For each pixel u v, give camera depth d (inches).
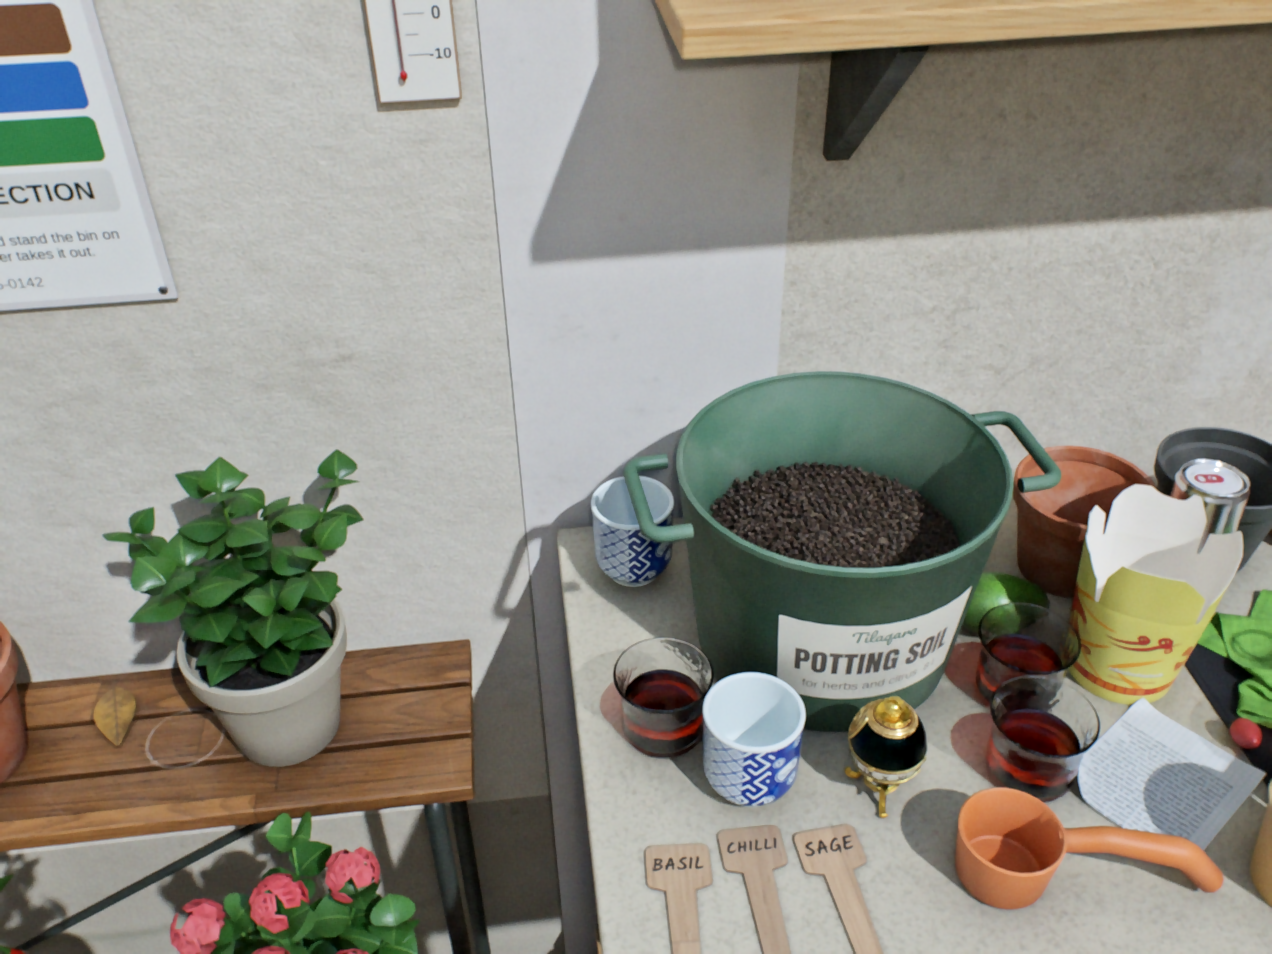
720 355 43.28
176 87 35.25
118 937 60.60
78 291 38.57
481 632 50.45
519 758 55.77
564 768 56.60
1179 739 37.80
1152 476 48.57
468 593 48.99
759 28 28.74
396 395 42.70
